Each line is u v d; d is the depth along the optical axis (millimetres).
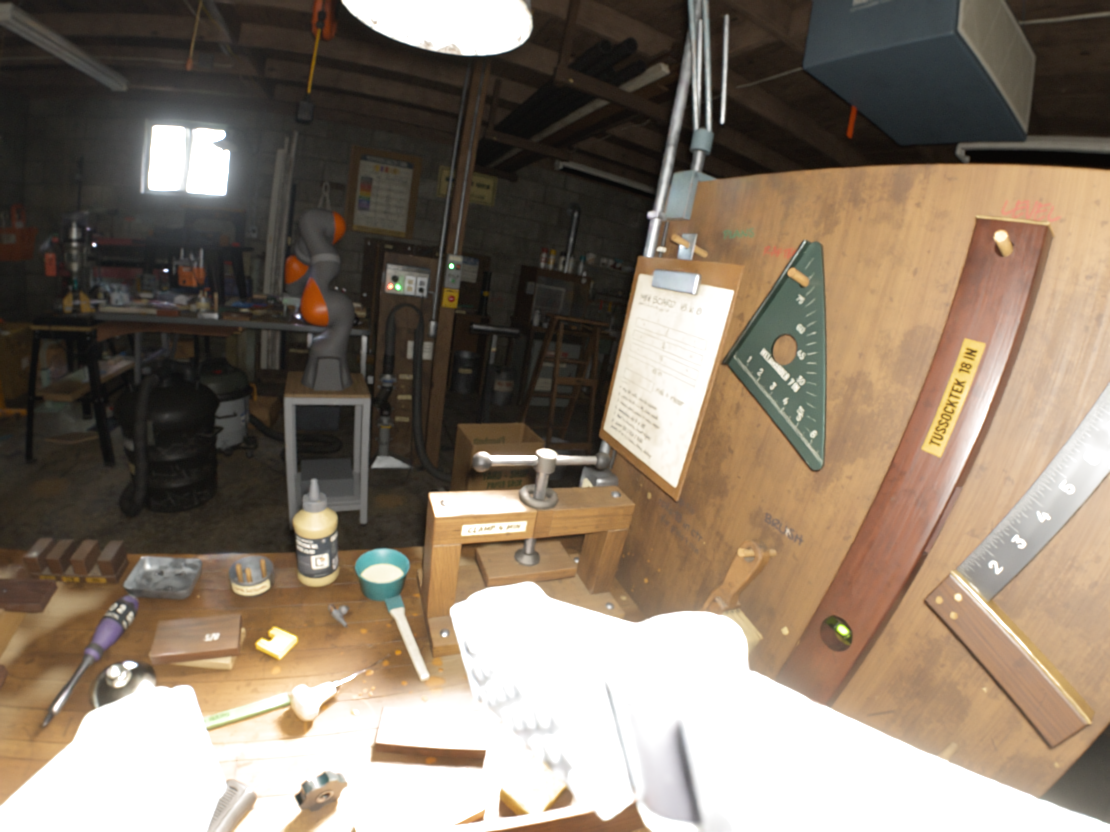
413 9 341
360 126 3623
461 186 2311
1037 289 232
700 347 554
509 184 4339
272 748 379
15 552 474
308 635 531
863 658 324
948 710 288
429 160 3966
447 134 3988
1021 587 254
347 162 3700
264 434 2790
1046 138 1003
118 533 1642
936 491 281
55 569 458
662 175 657
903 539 299
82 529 1582
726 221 561
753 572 455
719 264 525
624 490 769
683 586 618
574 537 884
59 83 2234
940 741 287
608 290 5215
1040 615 238
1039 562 245
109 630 410
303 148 3507
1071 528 227
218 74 2734
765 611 485
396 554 670
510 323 4897
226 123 3162
